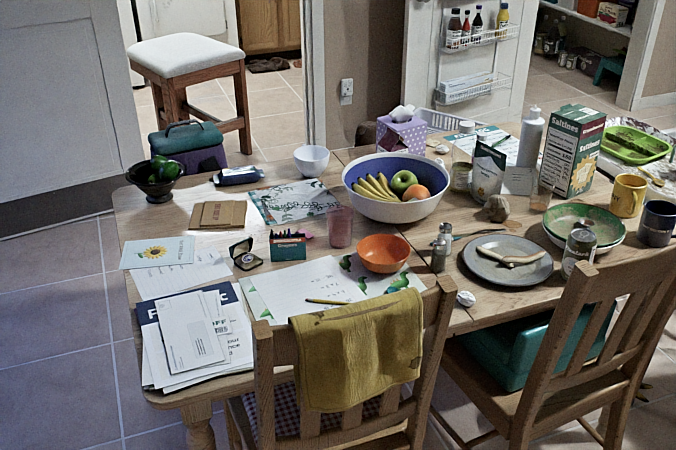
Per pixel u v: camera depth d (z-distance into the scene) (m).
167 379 1.250
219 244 1.666
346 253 1.627
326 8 3.225
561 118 1.764
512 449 1.588
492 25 3.444
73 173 3.055
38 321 2.556
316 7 3.189
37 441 2.064
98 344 2.442
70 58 2.813
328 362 1.133
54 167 2.996
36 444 2.054
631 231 1.701
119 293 2.702
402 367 1.217
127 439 2.068
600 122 1.762
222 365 1.281
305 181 1.941
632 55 4.170
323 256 1.616
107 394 2.230
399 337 1.170
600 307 1.314
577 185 1.837
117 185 3.191
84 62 2.850
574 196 1.855
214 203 1.817
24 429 2.105
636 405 2.170
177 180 1.827
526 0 3.492
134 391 2.240
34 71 2.764
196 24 4.615
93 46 2.843
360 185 1.790
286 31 5.040
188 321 1.387
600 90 4.626
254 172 1.928
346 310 1.116
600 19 4.527
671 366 2.320
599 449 2.020
